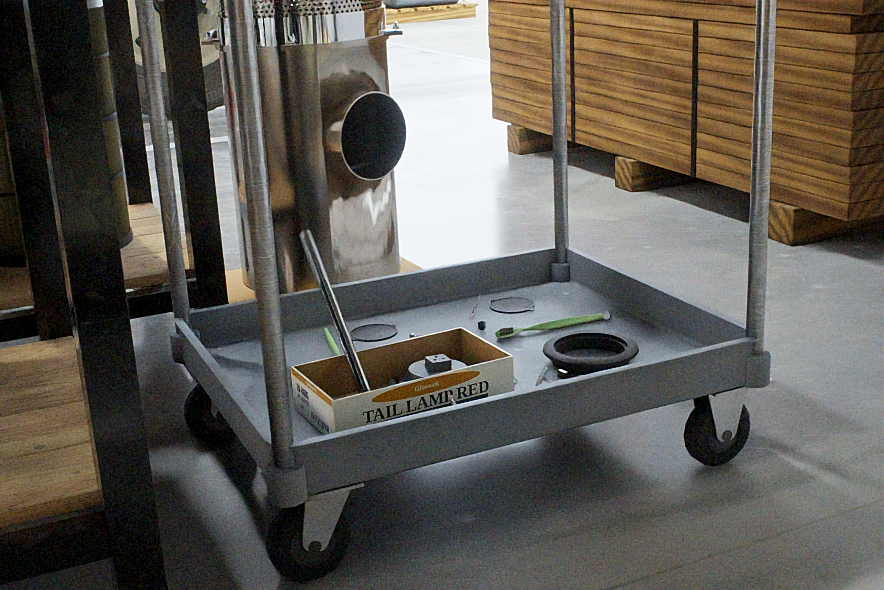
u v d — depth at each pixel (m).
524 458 1.686
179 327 1.701
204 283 1.961
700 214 2.962
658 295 1.763
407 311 1.898
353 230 2.303
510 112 3.846
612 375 1.455
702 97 2.887
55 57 1.037
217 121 4.770
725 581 1.353
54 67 1.039
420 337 1.607
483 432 1.403
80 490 1.219
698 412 1.597
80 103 1.057
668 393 1.509
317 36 2.169
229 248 2.869
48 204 1.638
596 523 1.497
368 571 1.413
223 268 1.968
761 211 1.494
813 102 2.529
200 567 1.440
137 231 2.267
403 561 1.431
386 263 2.384
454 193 3.319
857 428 1.725
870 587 1.325
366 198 2.305
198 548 1.484
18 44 1.566
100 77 2.071
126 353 1.137
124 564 1.194
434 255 2.721
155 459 1.741
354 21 2.199
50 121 1.050
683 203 3.080
